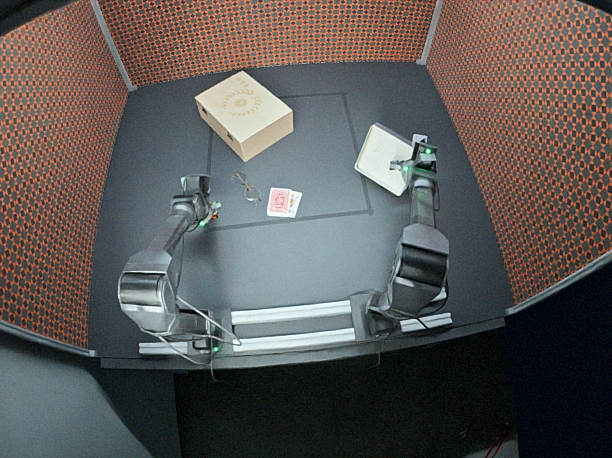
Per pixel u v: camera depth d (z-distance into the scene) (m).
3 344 0.551
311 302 0.984
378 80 1.376
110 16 1.003
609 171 0.549
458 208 1.122
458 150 1.228
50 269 0.770
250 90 1.192
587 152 0.611
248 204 1.113
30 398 0.595
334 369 1.729
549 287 0.778
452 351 1.765
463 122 1.201
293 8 1.151
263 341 0.905
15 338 0.602
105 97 1.130
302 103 1.305
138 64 1.253
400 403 1.649
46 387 0.676
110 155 1.193
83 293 0.931
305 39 1.296
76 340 0.842
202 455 1.503
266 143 1.188
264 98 1.173
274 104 1.161
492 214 1.089
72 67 0.867
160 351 0.880
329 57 1.397
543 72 0.703
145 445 1.152
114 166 1.177
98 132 1.090
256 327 0.950
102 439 0.866
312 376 1.711
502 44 0.846
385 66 1.420
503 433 1.535
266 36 1.258
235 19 1.160
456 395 1.659
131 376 1.210
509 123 0.912
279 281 1.008
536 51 0.705
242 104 1.161
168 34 1.157
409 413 1.625
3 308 0.551
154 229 1.070
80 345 0.858
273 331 0.947
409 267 0.535
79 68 0.913
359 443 1.559
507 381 1.678
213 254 1.039
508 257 1.009
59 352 0.781
